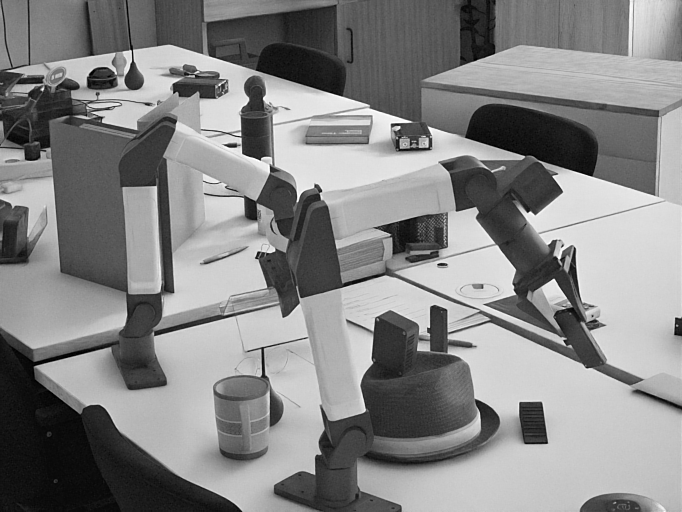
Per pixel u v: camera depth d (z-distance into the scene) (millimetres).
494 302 3208
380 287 3315
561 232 3622
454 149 4309
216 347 3043
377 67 6624
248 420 2527
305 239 2255
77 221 3310
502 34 6681
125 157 2790
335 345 2335
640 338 3011
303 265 2266
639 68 4949
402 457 2536
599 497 2362
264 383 2602
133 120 4675
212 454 2607
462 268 3408
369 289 3306
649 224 3661
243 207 3800
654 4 6076
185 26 6276
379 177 4071
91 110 4792
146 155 2791
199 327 3143
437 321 2933
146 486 2356
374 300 3245
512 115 4346
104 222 3253
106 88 5063
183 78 4995
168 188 3182
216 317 3231
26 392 2983
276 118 4656
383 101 6682
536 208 2329
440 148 4322
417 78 6747
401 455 2572
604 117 4540
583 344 2350
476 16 7368
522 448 2600
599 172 4595
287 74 5220
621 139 4528
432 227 3497
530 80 4826
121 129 3230
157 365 2936
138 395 2838
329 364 2342
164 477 2341
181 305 3185
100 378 2915
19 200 3899
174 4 6319
